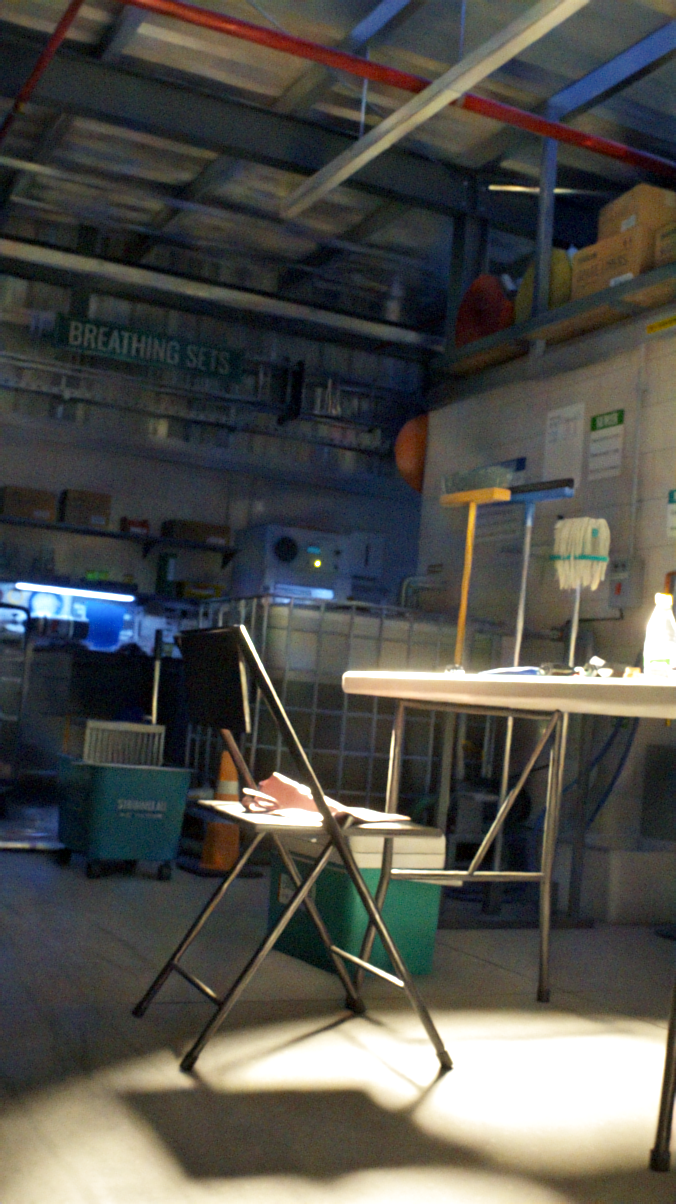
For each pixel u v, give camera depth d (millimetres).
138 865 4867
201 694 2550
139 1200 1611
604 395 5681
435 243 8794
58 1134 1830
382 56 6285
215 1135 1893
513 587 6159
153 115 6343
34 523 8448
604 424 5652
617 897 4361
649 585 5251
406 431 7175
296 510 9551
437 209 7069
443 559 6790
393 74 5361
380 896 2818
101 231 9167
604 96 6116
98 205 8654
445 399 6865
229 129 6522
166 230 8463
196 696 2585
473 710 2939
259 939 3553
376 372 10098
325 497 9661
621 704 2036
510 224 7189
